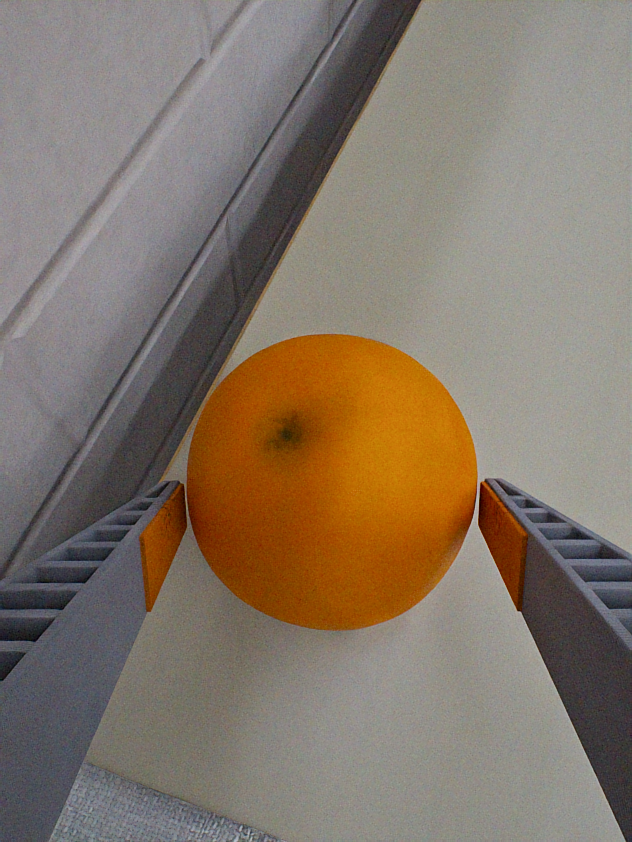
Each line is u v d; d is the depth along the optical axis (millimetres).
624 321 220
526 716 167
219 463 135
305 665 171
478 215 239
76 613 91
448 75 272
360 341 146
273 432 133
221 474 134
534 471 196
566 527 120
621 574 104
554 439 201
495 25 287
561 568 102
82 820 154
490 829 156
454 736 165
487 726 166
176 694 167
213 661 171
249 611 177
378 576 129
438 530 132
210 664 171
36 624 90
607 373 211
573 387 209
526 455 198
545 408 205
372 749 163
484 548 186
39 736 79
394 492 125
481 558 184
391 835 155
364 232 235
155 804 156
